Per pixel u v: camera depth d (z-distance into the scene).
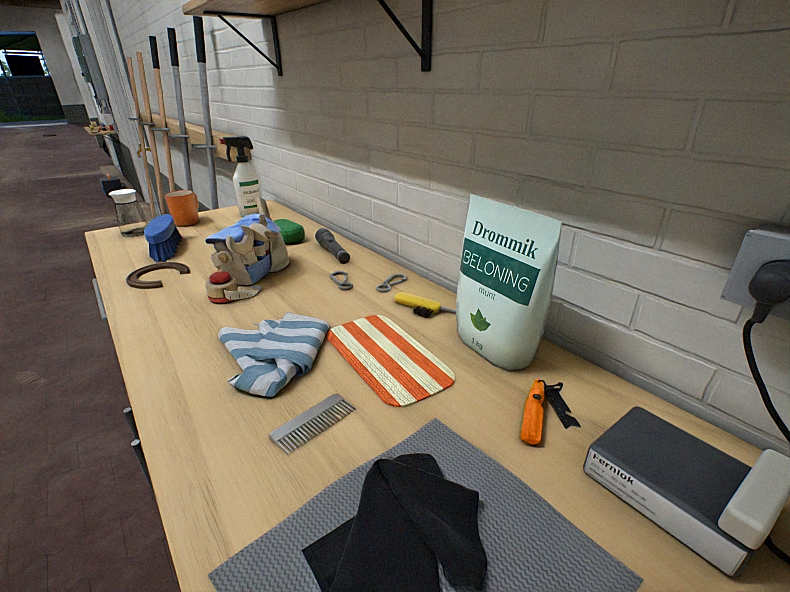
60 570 1.248
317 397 0.589
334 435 0.526
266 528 0.418
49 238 3.920
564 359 0.658
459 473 0.472
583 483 0.459
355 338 0.715
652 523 0.417
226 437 0.525
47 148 9.330
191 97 2.074
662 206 0.515
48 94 16.336
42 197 5.332
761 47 0.404
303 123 1.206
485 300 0.630
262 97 1.384
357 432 0.530
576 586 0.366
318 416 0.552
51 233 4.049
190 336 0.734
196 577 0.378
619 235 0.569
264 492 0.455
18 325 2.517
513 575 0.375
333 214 1.224
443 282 0.905
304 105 1.170
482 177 0.731
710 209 0.476
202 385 0.616
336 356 0.675
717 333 0.508
